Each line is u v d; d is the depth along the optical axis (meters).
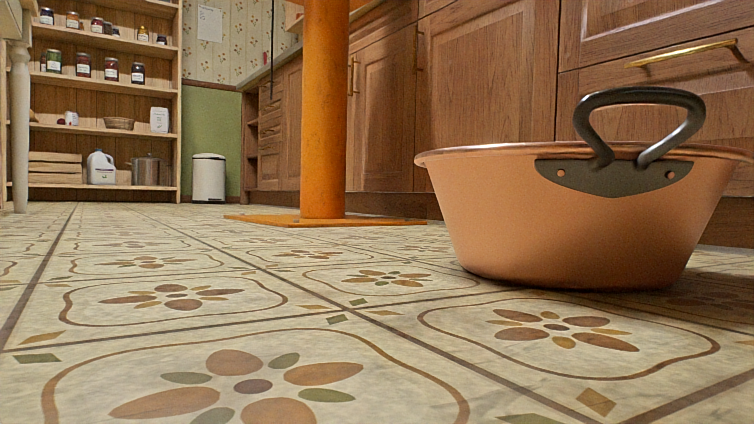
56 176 3.031
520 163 0.454
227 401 0.212
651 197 0.436
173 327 0.325
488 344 0.305
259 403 0.211
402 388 0.231
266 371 0.249
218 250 0.757
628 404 0.220
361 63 2.022
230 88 3.850
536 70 1.236
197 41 3.711
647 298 0.463
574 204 0.446
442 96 1.564
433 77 1.614
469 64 1.454
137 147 3.510
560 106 1.173
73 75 3.280
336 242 0.931
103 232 1.019
